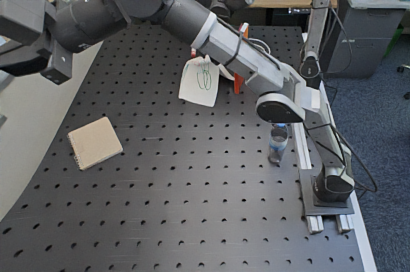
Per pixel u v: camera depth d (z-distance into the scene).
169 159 0.802
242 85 1.015
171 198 0.727
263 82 0.411
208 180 0.764
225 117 0.913
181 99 0.958
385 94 2.229
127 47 1.133
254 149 0.835
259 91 0.427
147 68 1.055
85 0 0.333
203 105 0.944
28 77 0.999
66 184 0.738
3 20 0.272
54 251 0.634
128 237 0.658
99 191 0.730
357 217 0.715
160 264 0.623
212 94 0.953
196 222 0.689
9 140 0.921
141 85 0.994
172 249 0.646
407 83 2.327
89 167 0.774
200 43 0.371
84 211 0.693
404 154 1.859
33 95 1.020
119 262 0.622
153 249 0.643
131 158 0.799
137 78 1.017
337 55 2.089
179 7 0.347
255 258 0.641
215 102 0.955
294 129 0.855
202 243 0.668
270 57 0.421
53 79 0.326
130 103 0.936
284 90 0.431
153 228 0.675
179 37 0.372
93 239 0.651
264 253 0.648
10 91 0.927
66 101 1.220
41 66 0.362
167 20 0.351
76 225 0.670
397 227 1.536
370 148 1.881
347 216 0.683
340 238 0.677
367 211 1.592
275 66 0.429
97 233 0.660
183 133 0.864
